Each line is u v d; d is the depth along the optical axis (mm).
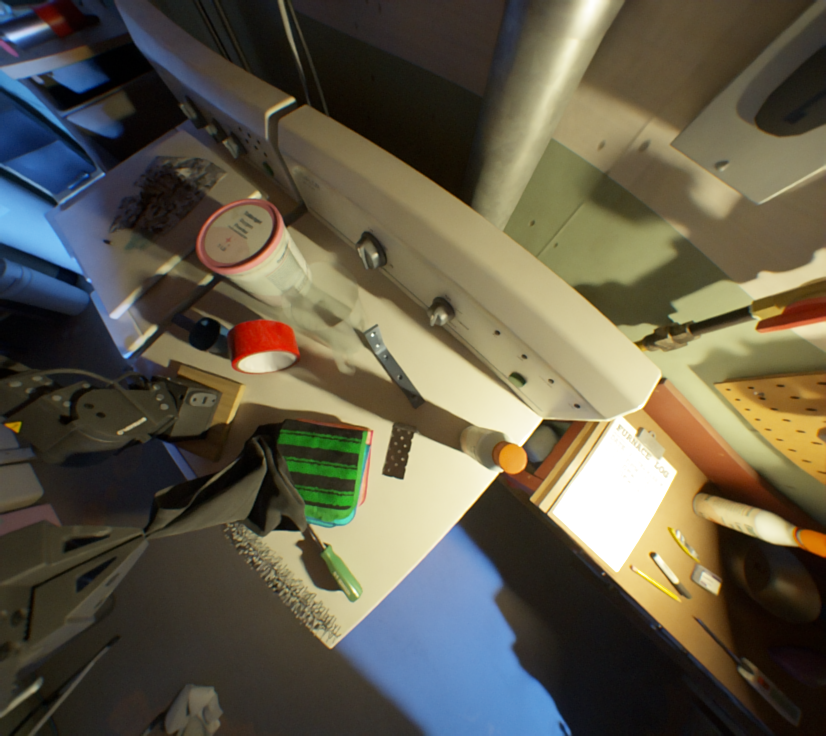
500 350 313
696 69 143
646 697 950
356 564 326
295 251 349
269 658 989
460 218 255
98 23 716
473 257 246
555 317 230
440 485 352
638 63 157
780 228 162
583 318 230
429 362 393
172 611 1022
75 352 1329
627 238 266
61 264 1274
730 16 128
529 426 372
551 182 286
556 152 254
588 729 921
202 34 545
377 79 333
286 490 292
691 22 135
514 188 270
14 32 646
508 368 334
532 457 857
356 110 416
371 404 377
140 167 478
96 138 684
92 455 192
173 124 796
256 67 500
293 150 312
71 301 1318
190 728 896
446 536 1140
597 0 120
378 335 329
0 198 986
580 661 991
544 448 801
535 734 917
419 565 1109
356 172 273
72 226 439
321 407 375
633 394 214
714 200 179
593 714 934
